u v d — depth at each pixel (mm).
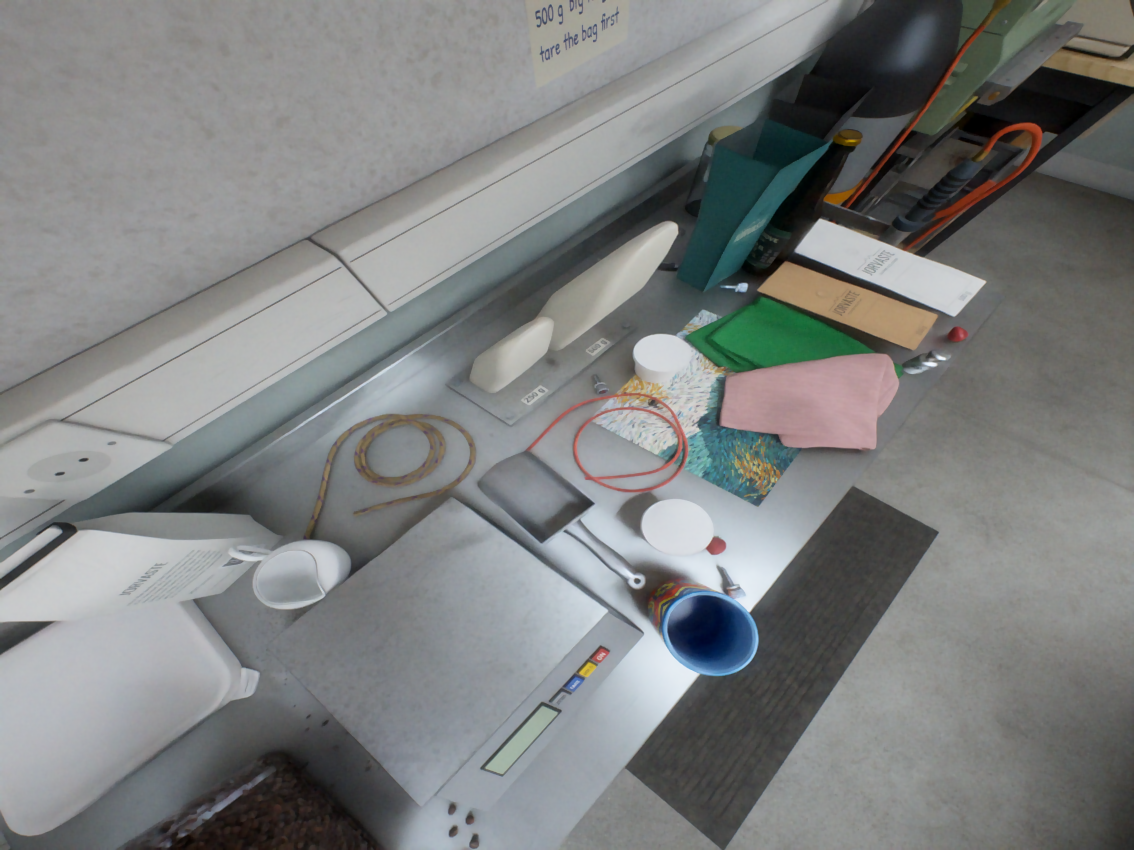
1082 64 928
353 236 339
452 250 418
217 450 448
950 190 600
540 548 451
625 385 544
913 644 1141
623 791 1007
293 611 426
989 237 1877
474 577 380
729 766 1017
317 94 275
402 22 278
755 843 960
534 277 588
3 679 391
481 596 373
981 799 989
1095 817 971
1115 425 1436
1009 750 1031
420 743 324
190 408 342
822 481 481
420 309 508
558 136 404
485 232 432
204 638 402
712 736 1044
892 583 1205
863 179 802
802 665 1112
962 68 709
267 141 275
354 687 342
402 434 518
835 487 477
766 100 743
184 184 261
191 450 423
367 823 349
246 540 409
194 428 359
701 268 587
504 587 376
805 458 494
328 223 346
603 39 400
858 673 1111
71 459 295
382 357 526
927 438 1425
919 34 549
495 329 593
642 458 498
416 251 386
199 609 427
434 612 367
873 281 587
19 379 277
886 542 1256
